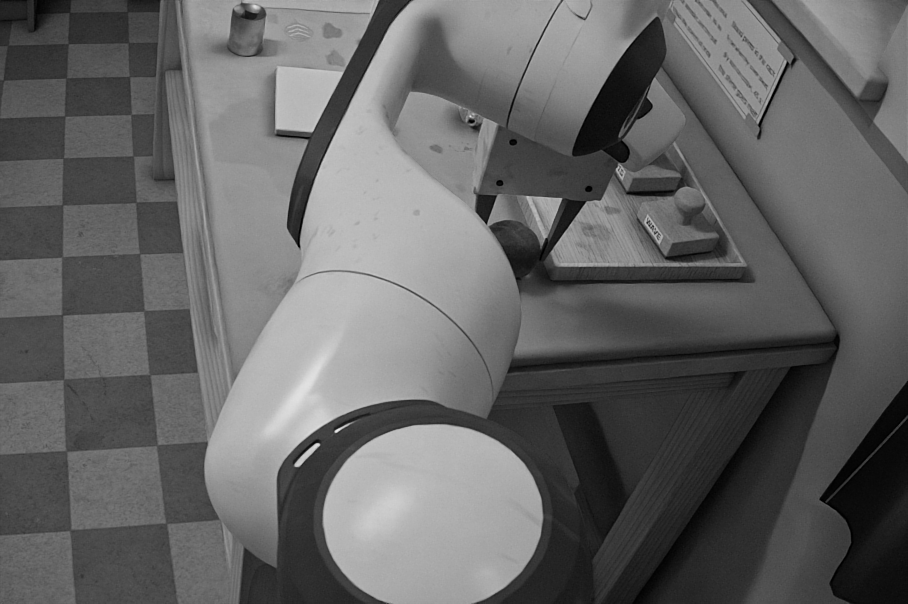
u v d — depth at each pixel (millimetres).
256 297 902
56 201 2176
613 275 1019
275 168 1029
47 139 2311
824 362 1078
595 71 604
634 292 1019
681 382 1084
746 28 1180
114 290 2038
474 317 459
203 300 1672
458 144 1125
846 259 1048
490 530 304
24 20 2630
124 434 1808
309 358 423
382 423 341
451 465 317
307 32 1220
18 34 2579
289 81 1122
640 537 1317
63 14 2685
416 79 633
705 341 996
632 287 1024
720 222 1102
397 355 428
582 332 963
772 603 1187
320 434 373
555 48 606
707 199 1126
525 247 954
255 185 1004
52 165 2253
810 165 1095
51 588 1565
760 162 1182
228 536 1383
